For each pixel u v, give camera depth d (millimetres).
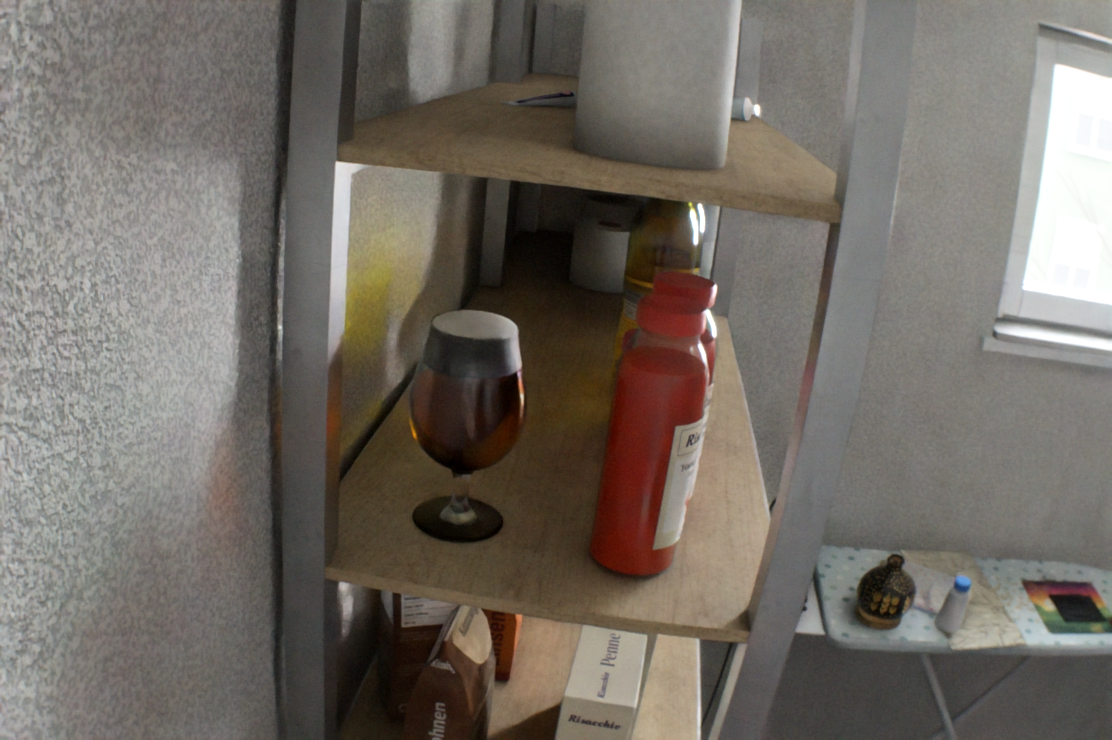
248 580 673
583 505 832
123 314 456
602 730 760
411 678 947
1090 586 1723
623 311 1065
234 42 537
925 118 1725
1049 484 1857
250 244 610
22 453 376
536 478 878
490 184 1461
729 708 668
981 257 1771
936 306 1821
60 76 369
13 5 326
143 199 461
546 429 988
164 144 474
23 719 377
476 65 1310
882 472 1942
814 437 597
